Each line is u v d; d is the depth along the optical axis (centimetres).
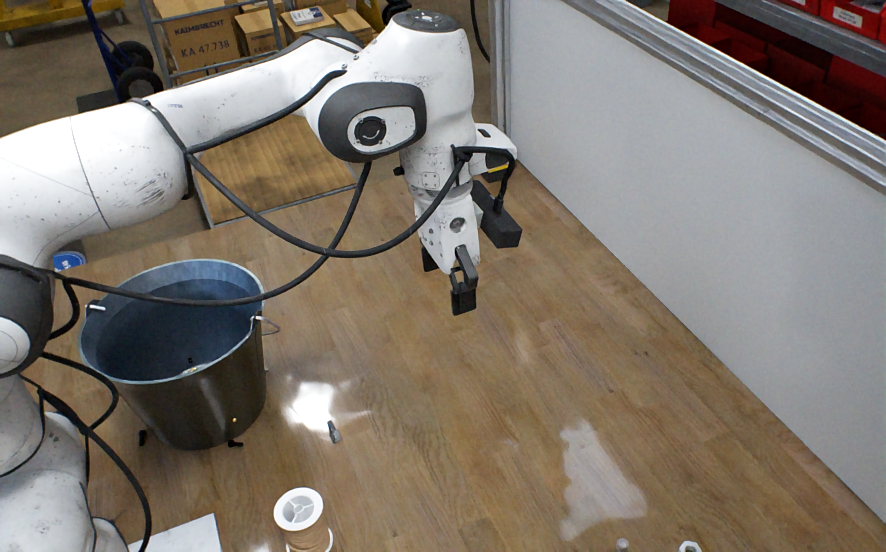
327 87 72.9
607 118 159.8
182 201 346.0
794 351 126.6
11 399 78.3
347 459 135.3
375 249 72.4
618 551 115.4
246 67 79.9
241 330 149.4
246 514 127.8
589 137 169.3
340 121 72.4
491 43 193.7
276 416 144.1
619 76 150.7
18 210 64.9
